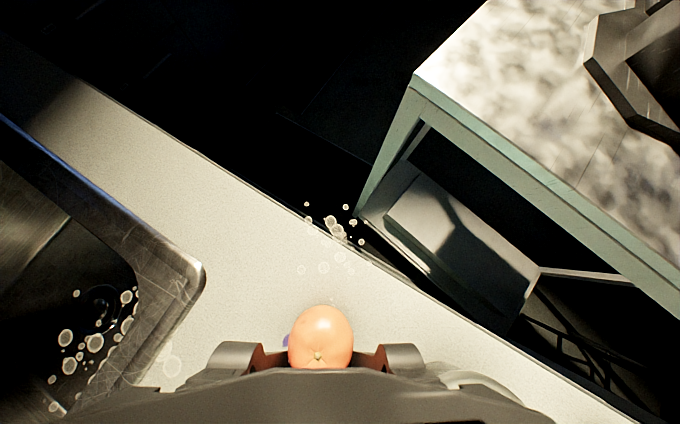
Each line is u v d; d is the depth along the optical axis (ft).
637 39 0.602
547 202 0.621
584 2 0.728
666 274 0.509
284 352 0.411
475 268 2.587
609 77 0.595
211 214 0.561
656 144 0.571
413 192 2.831
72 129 0.620
